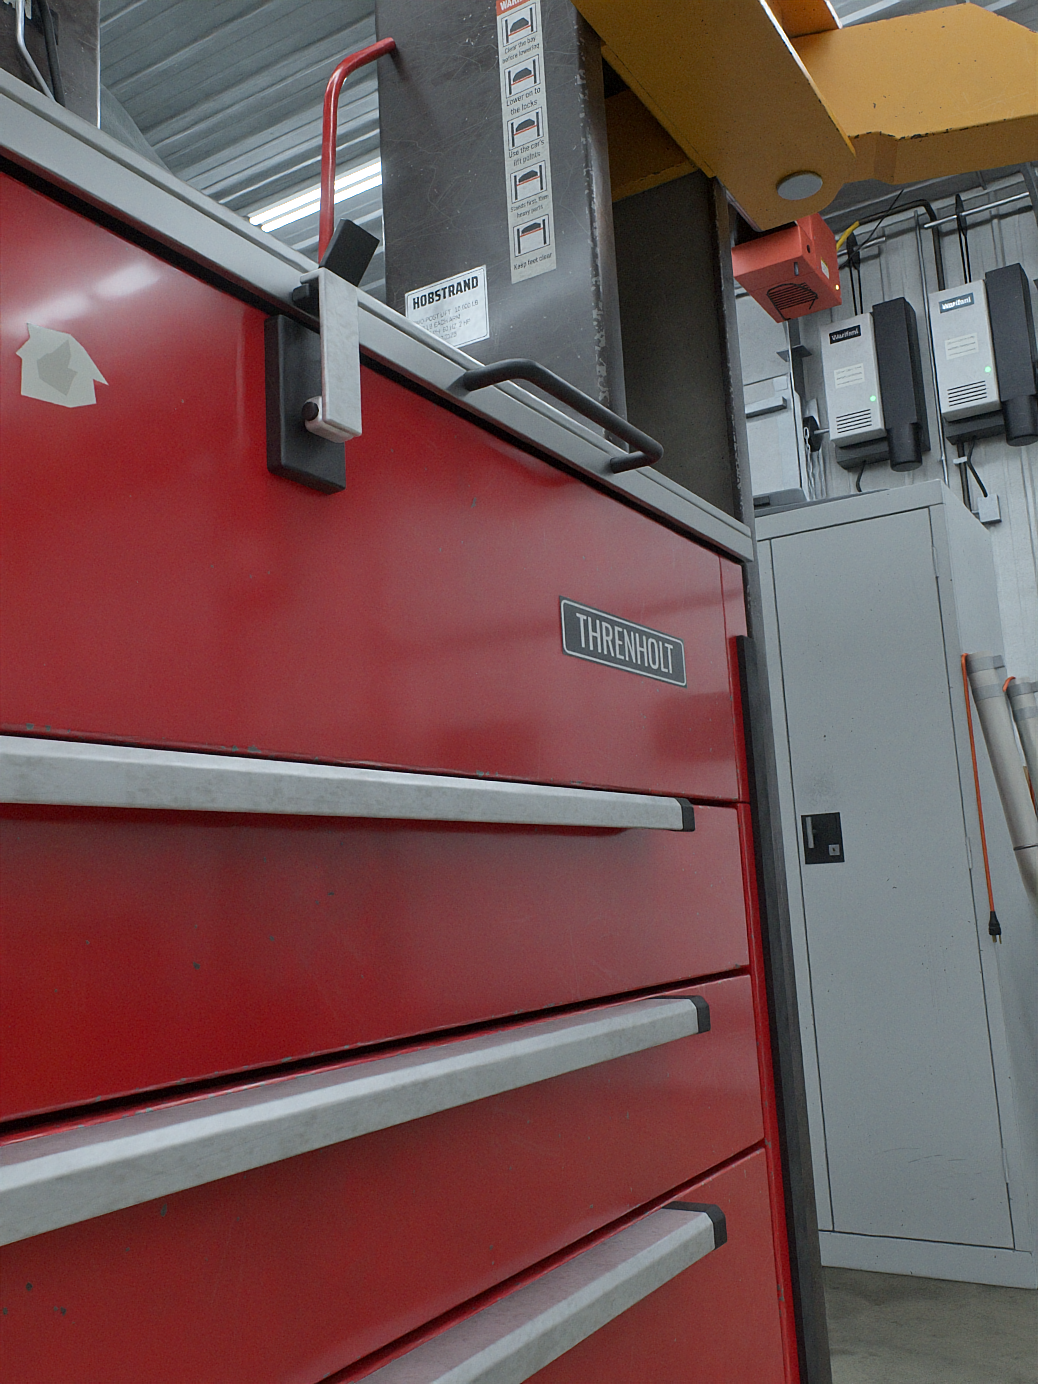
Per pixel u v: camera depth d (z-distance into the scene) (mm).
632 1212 688
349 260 513
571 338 1291
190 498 458
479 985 577
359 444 552
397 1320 496
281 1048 461
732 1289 767
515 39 1377
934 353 4882
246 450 487
